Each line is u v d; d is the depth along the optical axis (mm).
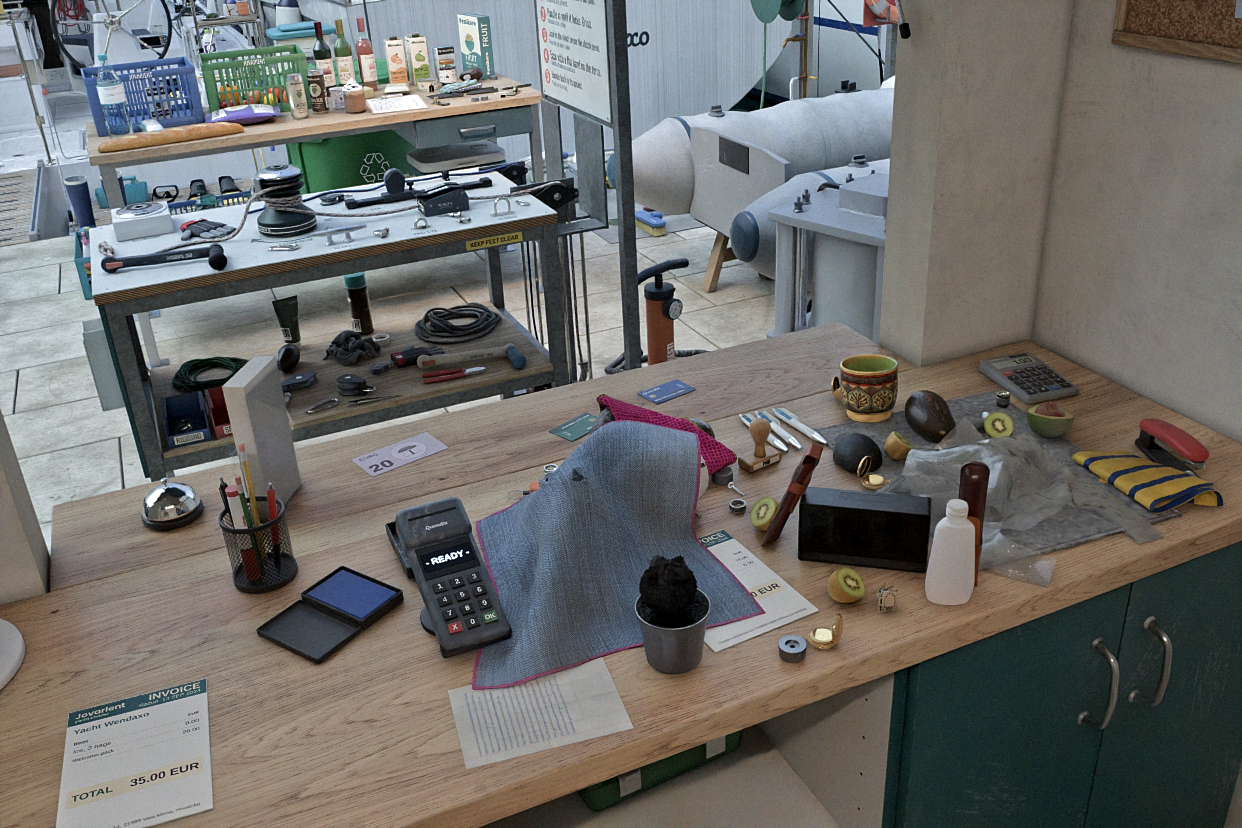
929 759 1401
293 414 3007
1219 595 1536
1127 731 1577
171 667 1288
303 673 1267
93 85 4146
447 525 1345
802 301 3120
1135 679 1531
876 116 4759
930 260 1842
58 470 3628
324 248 2843
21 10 9373
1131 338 1802
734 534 1482
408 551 1330
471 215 3044
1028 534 1441
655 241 5454
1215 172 1590
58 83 10611
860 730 1445
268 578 1406
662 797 1624
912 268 1885
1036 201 1889
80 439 3821
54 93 10199
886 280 1962
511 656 1262
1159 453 1603
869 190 2878
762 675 1228
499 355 3268
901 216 1881
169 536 1544
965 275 1887
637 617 1226
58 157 7785
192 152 4096
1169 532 1437
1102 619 1439
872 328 2925
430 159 4703
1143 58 1658
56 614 1391
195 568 1470
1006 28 1720
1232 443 1635
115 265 2734
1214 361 1664
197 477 1692
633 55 8803
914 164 1818
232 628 1349
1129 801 1660
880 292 2795
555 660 1249
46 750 1173
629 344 3300
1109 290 1821
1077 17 1754
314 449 1756
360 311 3444
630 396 1872
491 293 3671
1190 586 1496
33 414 4020
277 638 1322
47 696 1251
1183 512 1477
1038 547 1414
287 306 3360
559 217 3293
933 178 1782
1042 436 1659
